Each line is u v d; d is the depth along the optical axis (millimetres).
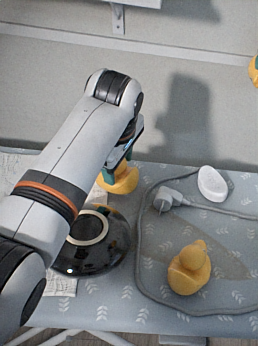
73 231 636
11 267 355
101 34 801
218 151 1022
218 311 636
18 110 935
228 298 662
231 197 829
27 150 843
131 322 612
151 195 802
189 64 846
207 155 1032
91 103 525
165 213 773
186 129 971
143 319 617
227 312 638
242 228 773
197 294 659
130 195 794
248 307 649
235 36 802
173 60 840
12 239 402
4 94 904
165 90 893
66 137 477
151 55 832
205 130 973
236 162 1050
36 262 381
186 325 620
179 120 952
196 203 803
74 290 632
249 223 785
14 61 846
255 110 930
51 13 772
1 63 849
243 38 805
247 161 1047
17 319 358
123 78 552
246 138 991
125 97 545
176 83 879
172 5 759
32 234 405
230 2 754
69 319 603
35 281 372
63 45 819
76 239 624
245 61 828
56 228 420
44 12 771
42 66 853
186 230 751
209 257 715
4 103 922
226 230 764
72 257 608
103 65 850
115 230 654
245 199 830
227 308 649
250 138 991
